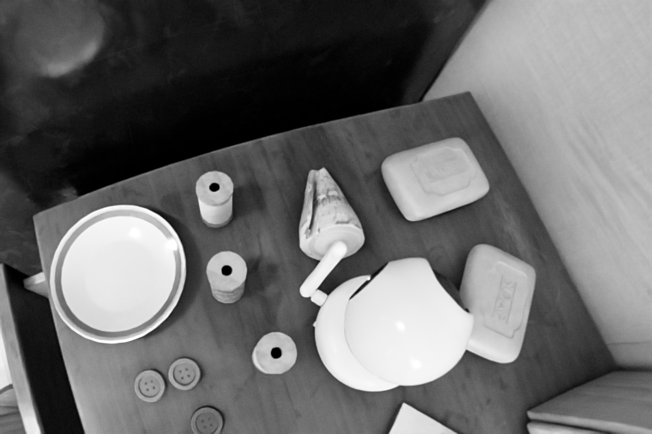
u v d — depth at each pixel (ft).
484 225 0.926
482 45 0.957
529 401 0.841
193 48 0.746
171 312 0.858
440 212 0.873
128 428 0.807
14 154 0.843
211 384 0.831
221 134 1.109
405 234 0.911
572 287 0.902
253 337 0.853
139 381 0.815
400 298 0.527
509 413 0.834
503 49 0.908
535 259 0.913
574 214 0.876
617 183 0.774
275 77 0.925
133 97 0.827
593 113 0.775
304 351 0.850
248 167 0.932
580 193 0.847
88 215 0.837
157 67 0.764
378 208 0.922
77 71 0.694
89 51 0.661
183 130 1.025
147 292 0.848
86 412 0.810
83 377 0.824
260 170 0.931
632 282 0.807
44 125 0.797
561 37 0.790
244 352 0.846
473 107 1.000
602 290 0.871
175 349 0.843
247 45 0.786
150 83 0.803
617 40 0.717
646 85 0.699
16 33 0.580
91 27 0.617
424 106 0.993
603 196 0.804
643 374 0.787
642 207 0.750
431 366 0.529
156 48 0.712
